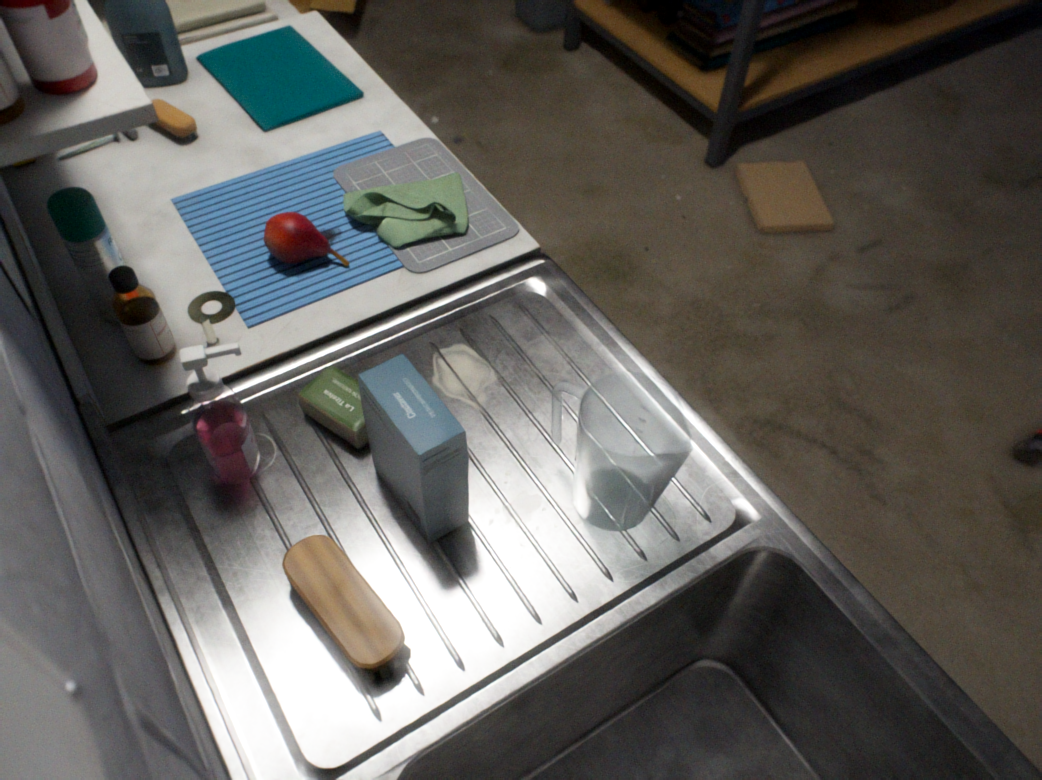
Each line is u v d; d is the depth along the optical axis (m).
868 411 2.177
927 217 2.668
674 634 0.974
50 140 0.705
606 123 2.927
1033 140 2.946
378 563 0.891
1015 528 1.976
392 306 1.113
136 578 0.729
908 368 2.273
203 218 1.207
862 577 1.885
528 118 2.931
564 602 0.870
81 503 0.637
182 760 0.541
